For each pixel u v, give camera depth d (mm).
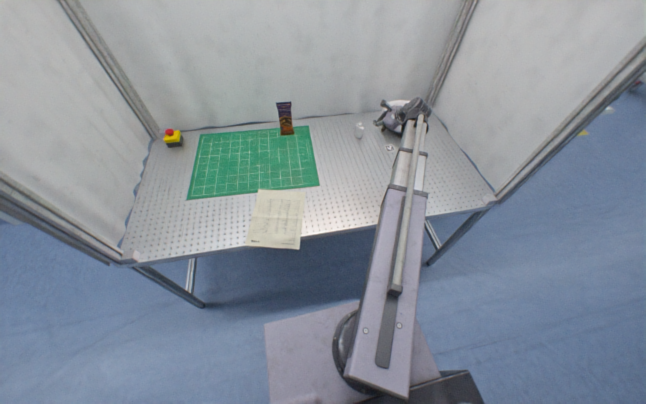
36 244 1783
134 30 972
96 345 1419
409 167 642
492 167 1124
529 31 875
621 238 1861
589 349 1432
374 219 1036
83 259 1720
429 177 1177
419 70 1339
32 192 614
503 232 1881
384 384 369
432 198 1104
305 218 1035
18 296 1572
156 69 1096
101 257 843
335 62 1209
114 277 1649
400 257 456
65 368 1354
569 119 755
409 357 389
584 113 716
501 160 1072
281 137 1332
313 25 1077
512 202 2048
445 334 1470
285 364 512
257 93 1271
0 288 1600
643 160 2355
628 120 2722
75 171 807
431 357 522
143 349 1410
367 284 464
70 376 1333
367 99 1413
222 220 1026
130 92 1104
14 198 574
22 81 689
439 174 1189
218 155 1246
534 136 918
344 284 1638
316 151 1274
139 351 1404
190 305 1551
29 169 658
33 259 1717
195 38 1028
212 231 995
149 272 1034
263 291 1606
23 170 645
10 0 688
